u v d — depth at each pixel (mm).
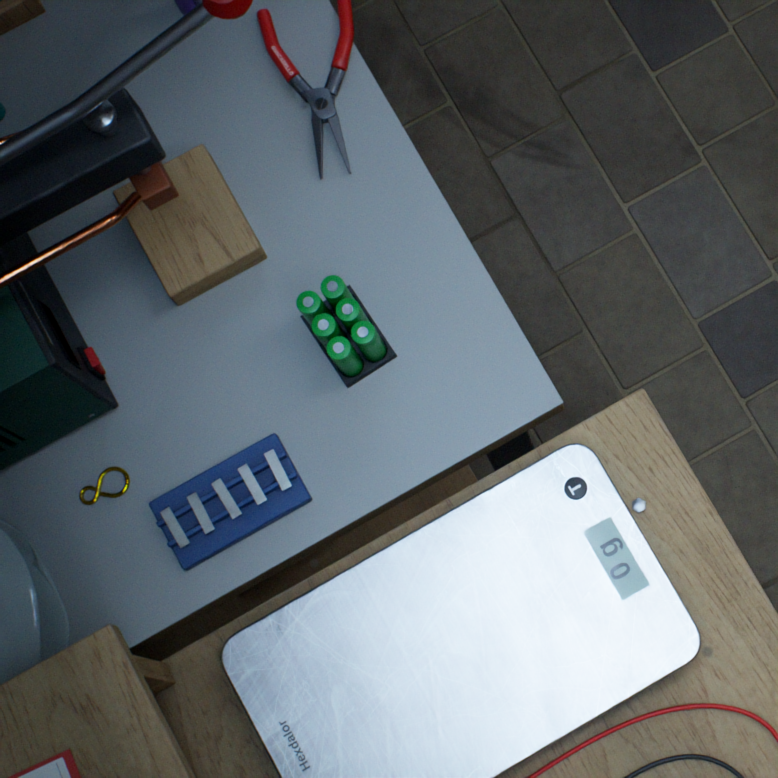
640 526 1390
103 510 1392
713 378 2297
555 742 1328
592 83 2382
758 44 2395
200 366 1416
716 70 2387
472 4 2406
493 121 2371
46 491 1395
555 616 1346
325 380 1414
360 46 2392
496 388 1413
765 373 2300
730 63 2389
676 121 2372
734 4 2407
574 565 1354
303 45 1474
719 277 2327
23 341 1258
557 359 2302
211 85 1466
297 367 1416
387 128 1459
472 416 1408
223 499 1373
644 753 1354
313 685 1334
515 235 2337
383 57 2389
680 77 2385
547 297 2320
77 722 1161
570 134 2367
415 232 1440
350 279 1432
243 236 1408
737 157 2361
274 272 1433
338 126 1450
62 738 1159
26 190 1203
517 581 1351
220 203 1414
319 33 1476
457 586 1350
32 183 1204
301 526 1390
